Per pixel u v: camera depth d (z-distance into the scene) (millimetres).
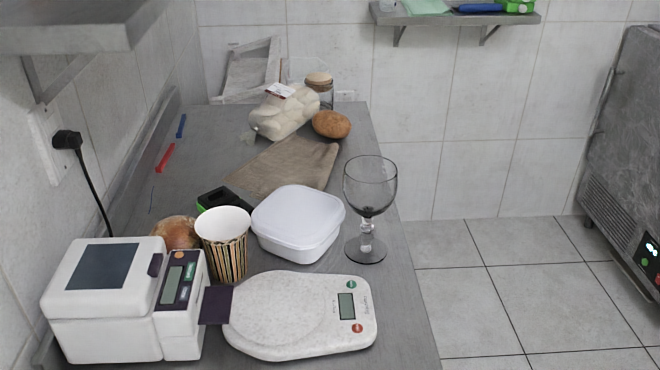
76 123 805
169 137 1239
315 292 758
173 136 1244
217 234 833
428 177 2231
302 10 1783
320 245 828
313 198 903
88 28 486
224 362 694
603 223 2091
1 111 600
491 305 1924
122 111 1016
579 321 1855
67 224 763
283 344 691
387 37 1856
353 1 1774
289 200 897
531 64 1948
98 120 893
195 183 1068
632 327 1828
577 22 1860
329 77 1303
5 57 610
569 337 1793
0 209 592
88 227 838
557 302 1935
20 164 638
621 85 1911
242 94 1428
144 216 971
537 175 2258
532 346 1762
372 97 1993
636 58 1817
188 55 1637
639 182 1825
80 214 810
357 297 764
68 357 670
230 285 747
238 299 746
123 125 1020
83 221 820
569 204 2367
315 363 693
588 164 2192
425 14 1614
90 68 864
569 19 1852
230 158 1154
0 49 492
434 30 1850
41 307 614
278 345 689
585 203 2225
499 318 1870
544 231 2298
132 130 1074
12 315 609
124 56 1036
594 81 2004
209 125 1293
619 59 1917
